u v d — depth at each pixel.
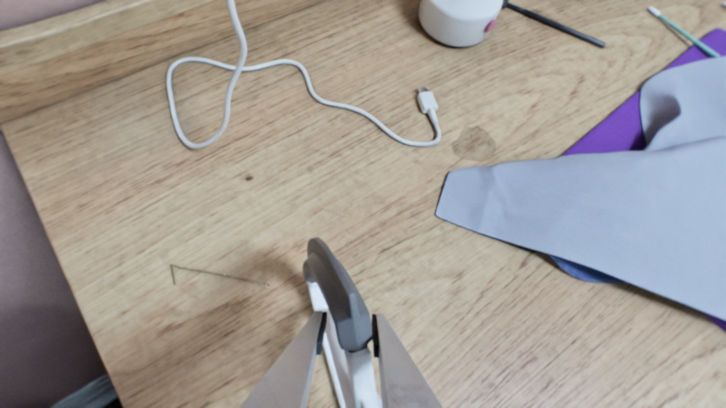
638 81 0.430
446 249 0.328
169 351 0.277
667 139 0.371
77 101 0.350
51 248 0.502
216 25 0.378
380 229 0.329
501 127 0.386
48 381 0.768
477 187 0.348
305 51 0.399
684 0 0.496
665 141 0.371
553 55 0.433
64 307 0.614
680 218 0.334
